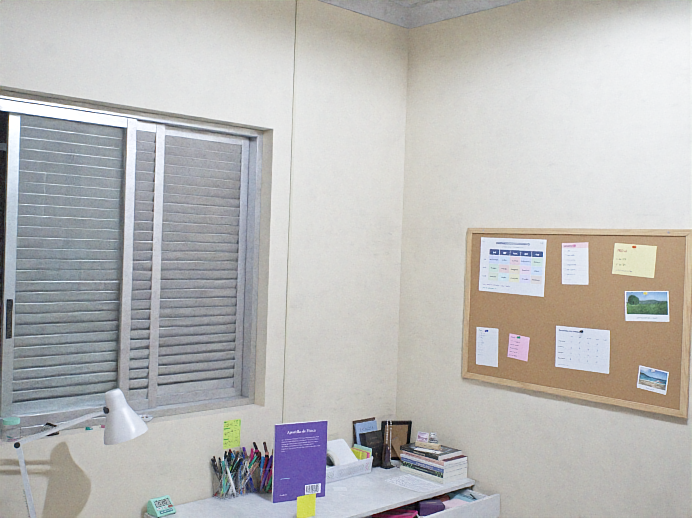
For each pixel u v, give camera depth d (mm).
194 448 2731
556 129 2853
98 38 2445
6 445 2294
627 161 2649
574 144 2798
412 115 3378
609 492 2677
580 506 2757
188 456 2715
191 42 2671
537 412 2893
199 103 2700
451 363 3197
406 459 3162
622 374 2635
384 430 3298
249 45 2835
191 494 2729
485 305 3059
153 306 2704
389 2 3234
